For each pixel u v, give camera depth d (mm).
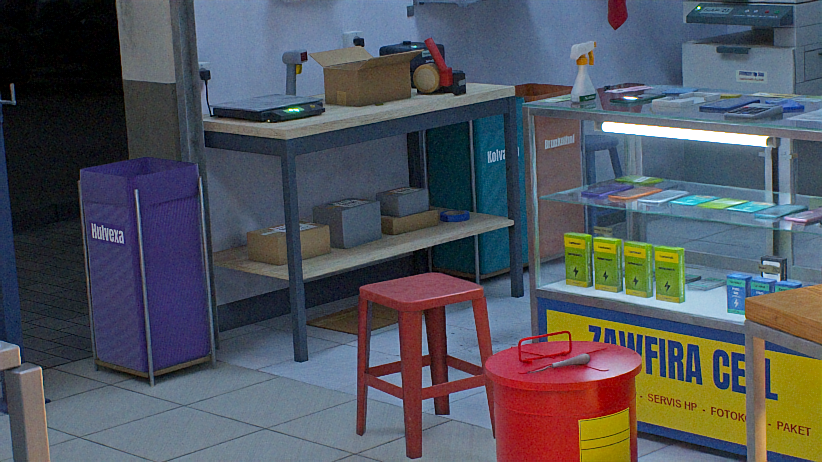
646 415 5467
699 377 5302
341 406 5993
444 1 7354
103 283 6403
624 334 5472
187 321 6411
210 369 6495
